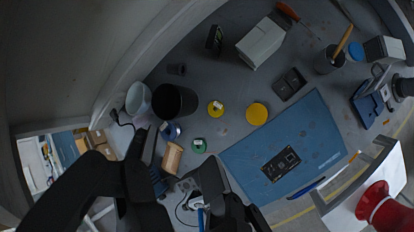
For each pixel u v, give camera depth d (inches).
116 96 15.44
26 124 7.93
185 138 16.06
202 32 14.08
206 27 13.88
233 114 14.12
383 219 7.09
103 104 15.22
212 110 14.25
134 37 12.53
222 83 14.11
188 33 14.57
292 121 12.31
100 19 8.17
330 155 11.26
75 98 12.90
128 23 10.54
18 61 4.25
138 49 12.67
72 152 43.95
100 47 10.54
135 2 9.02
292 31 11.26
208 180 4.25
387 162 11.08
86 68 11.16
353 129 10.25
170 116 13.32
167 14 11.30
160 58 15.41
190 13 11.76
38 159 39.70
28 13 2.81
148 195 2.07
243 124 13.93
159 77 16.28
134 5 9.24
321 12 9.77
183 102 11.70
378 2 5.18
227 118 14.35
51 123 11.09
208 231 2.96
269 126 13.05
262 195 13.91
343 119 10.60
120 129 19.41
